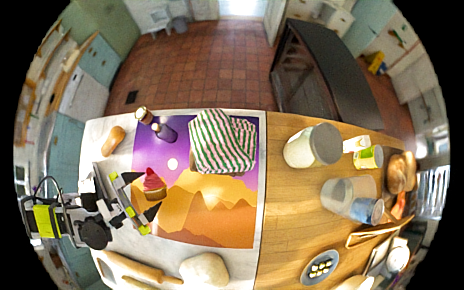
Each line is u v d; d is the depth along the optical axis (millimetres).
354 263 289
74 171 842
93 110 1101
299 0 783
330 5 646
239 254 324
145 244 326
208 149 298
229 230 334
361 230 303
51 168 465
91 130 385
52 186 455
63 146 667
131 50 1547
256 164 358
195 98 1355
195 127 320
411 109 1298
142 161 363
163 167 360
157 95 1374
